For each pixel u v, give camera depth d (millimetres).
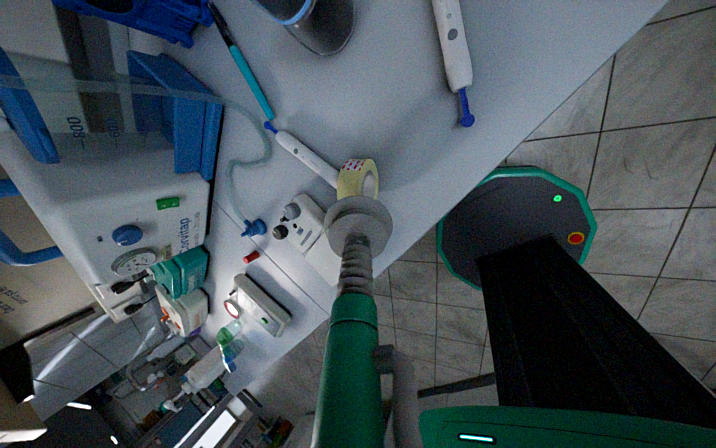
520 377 361
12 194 186
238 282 385
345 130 201
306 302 350
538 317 442
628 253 737
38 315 488
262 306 374
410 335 1482
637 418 138
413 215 203
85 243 217
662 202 639
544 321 425
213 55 237
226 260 434
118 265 264
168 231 311
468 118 143
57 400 764
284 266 337
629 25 96
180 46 257
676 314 727
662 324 761
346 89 184
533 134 748
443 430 215
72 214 193
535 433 162
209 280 534
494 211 712
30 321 481
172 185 277
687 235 636
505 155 149
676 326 740
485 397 1157
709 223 599
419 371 1599
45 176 189
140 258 288
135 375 5475
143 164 266
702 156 556
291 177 256
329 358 55
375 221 109
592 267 814
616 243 745
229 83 243
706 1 452
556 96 122
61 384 724
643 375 260
